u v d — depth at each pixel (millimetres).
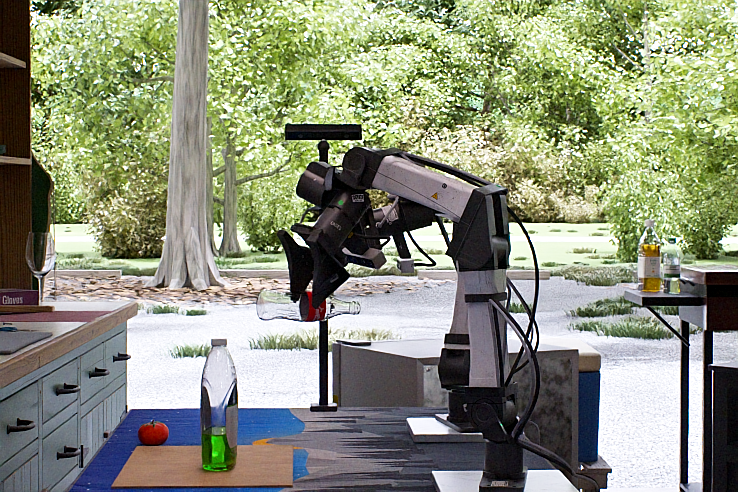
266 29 31259
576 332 14375
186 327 14876
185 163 20160
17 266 5020
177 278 20038
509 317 2508
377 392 4044
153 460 2867
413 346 4155
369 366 4079
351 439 3140
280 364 11702
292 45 29967
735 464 4198
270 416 3462
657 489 6763
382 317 16108
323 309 2649
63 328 4050
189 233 20186
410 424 3223
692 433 8352
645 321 14974
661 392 10078
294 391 10121
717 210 29761
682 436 6268
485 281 2553
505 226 2598
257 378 10816
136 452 2956
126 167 29863
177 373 11104
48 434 3798
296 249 2673
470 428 3109
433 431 3128
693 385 10443
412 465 2841
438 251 32611
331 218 2651
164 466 2805
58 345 3741
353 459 2905
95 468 2808
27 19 4996
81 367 4217
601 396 9880
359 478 2712
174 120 20209
